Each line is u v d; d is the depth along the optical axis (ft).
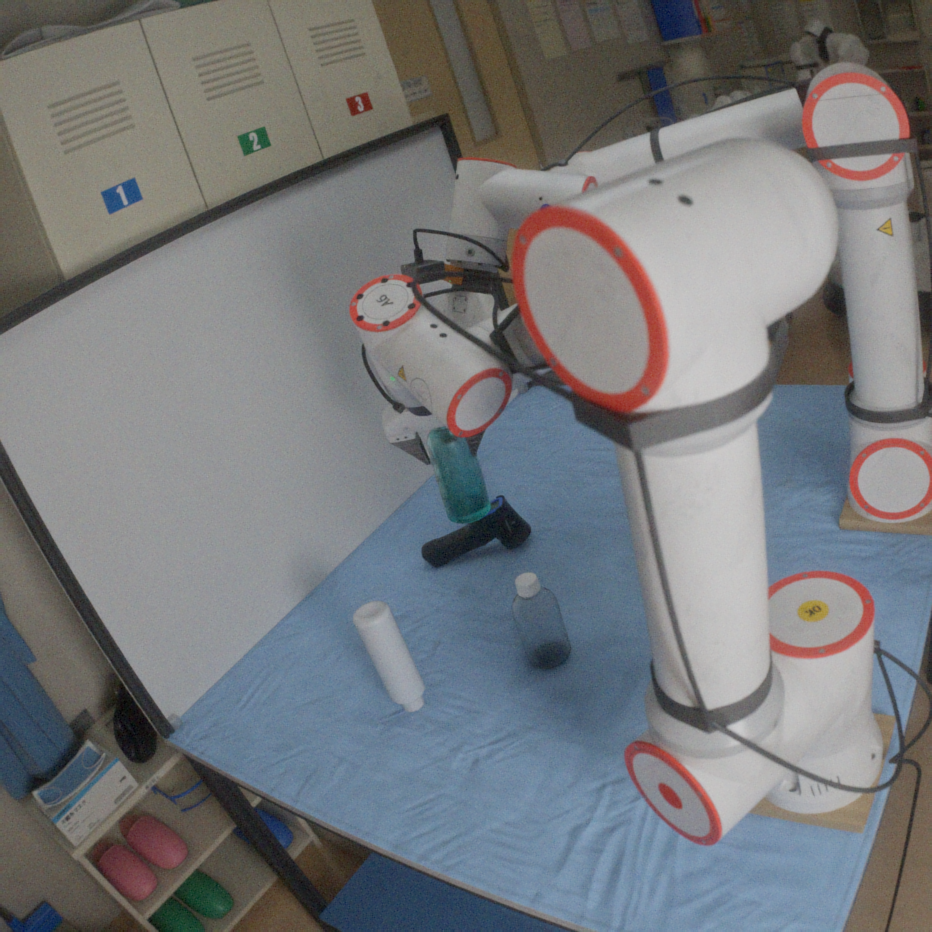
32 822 4.963
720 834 1.911
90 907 5.290
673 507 1.541
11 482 3.128
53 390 3.336
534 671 3.503
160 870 4.997
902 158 2.333
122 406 3.635
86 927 5.239
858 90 2.213
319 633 4.259
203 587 4.055
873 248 2.524
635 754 2.110
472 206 3.271
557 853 2.612
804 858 2.240
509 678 3.513
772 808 2.404
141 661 3.753
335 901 4.603
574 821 2.716
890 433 2.823
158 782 5.842
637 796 2.724
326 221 4.604
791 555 3.593
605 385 1.420
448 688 3.577
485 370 2.521
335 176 4.633
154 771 4.766
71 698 5.290
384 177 4.965
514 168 3.288
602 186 1.334
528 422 5.744
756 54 17.399
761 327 1.380
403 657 3.355
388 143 4.879
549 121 9.897
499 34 8.913
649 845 2.516
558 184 3.127
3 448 3.091
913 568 3.201
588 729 3.098
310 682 3.906
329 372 4.701
